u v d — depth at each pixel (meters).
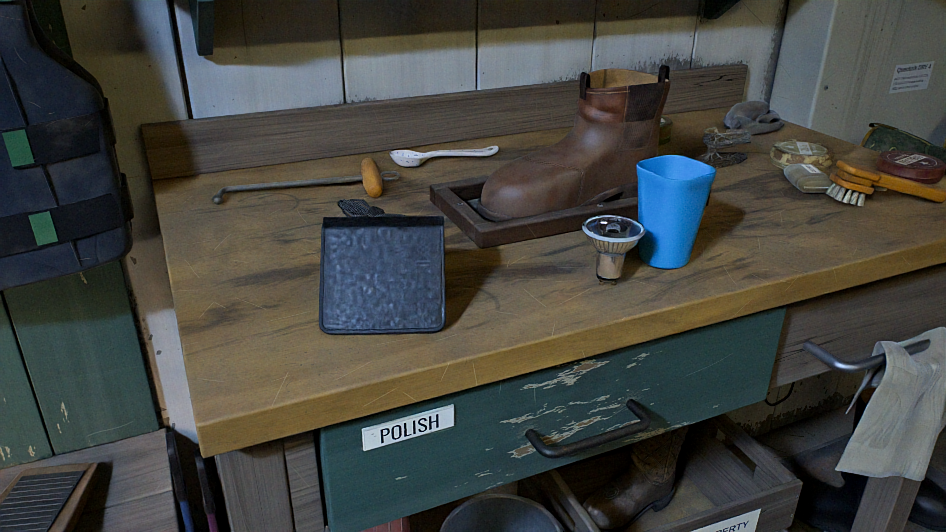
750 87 1.322
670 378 0.725
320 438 0.587
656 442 1.254
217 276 0.711
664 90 0.827
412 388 0.580
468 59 1.076
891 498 1.090
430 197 0.880
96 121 0.795
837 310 0.828
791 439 1.810
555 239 0.793
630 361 0.690
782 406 1.793
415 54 1.040
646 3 1.160
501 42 1.086
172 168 0.946
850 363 0.789
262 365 0.579
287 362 0.583
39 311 0.956
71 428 1.041
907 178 0.951
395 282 0.621
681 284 0.704
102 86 0.894
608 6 1.135
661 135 1.077
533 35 1.103
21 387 0.987
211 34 0.863
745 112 1.162
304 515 0.630
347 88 1.020
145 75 0.909
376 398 0.570
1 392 0.979
